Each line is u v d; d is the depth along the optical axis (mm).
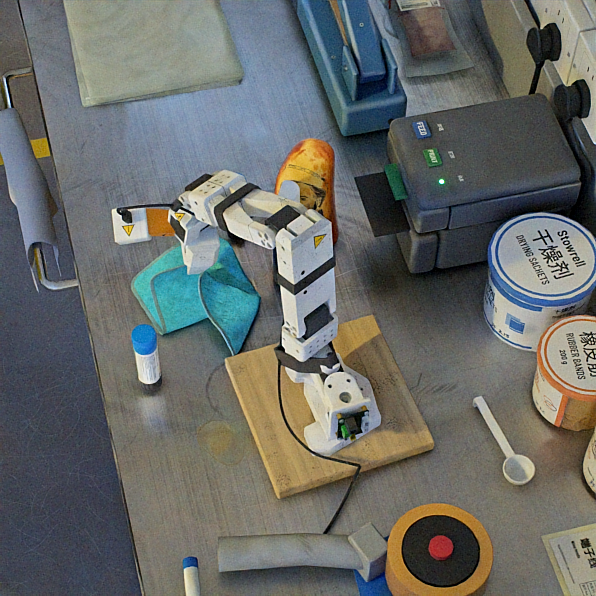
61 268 2618
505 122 1575
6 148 1781
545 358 1457
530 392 1533
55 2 1877
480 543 1371
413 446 1472
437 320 1587
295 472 1453
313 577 1404
